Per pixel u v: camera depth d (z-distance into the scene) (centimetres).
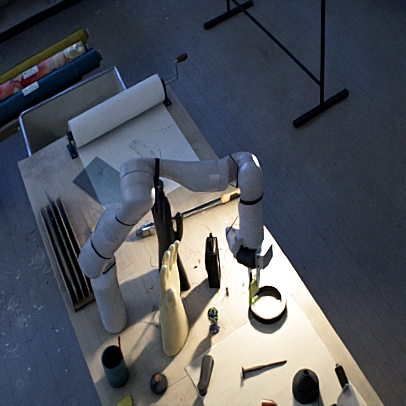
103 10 516.6
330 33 457.7
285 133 396.7
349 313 311.2
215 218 235.3
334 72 428.8
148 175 155.8
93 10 519.1
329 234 343.4
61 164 264.4
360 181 364.3
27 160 269.0
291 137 393.8
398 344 296.3
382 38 447.7
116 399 194.3
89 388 303.1
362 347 298.4
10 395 304.7
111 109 264.7
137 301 216.6
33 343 322.8
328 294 319.8
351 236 340.6
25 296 342.5
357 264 328.8
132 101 267.5
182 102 427.7
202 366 196.6
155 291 218.3
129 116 269.5
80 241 236.5
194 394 192.5
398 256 328.2
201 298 214.2
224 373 195.7
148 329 209.1
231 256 223.6
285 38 459.6
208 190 160.6
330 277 326.1
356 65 431.1
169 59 460.2
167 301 184.6
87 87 335.3
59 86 370.9
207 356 198.4
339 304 315.2
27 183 260.0
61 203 245.5
